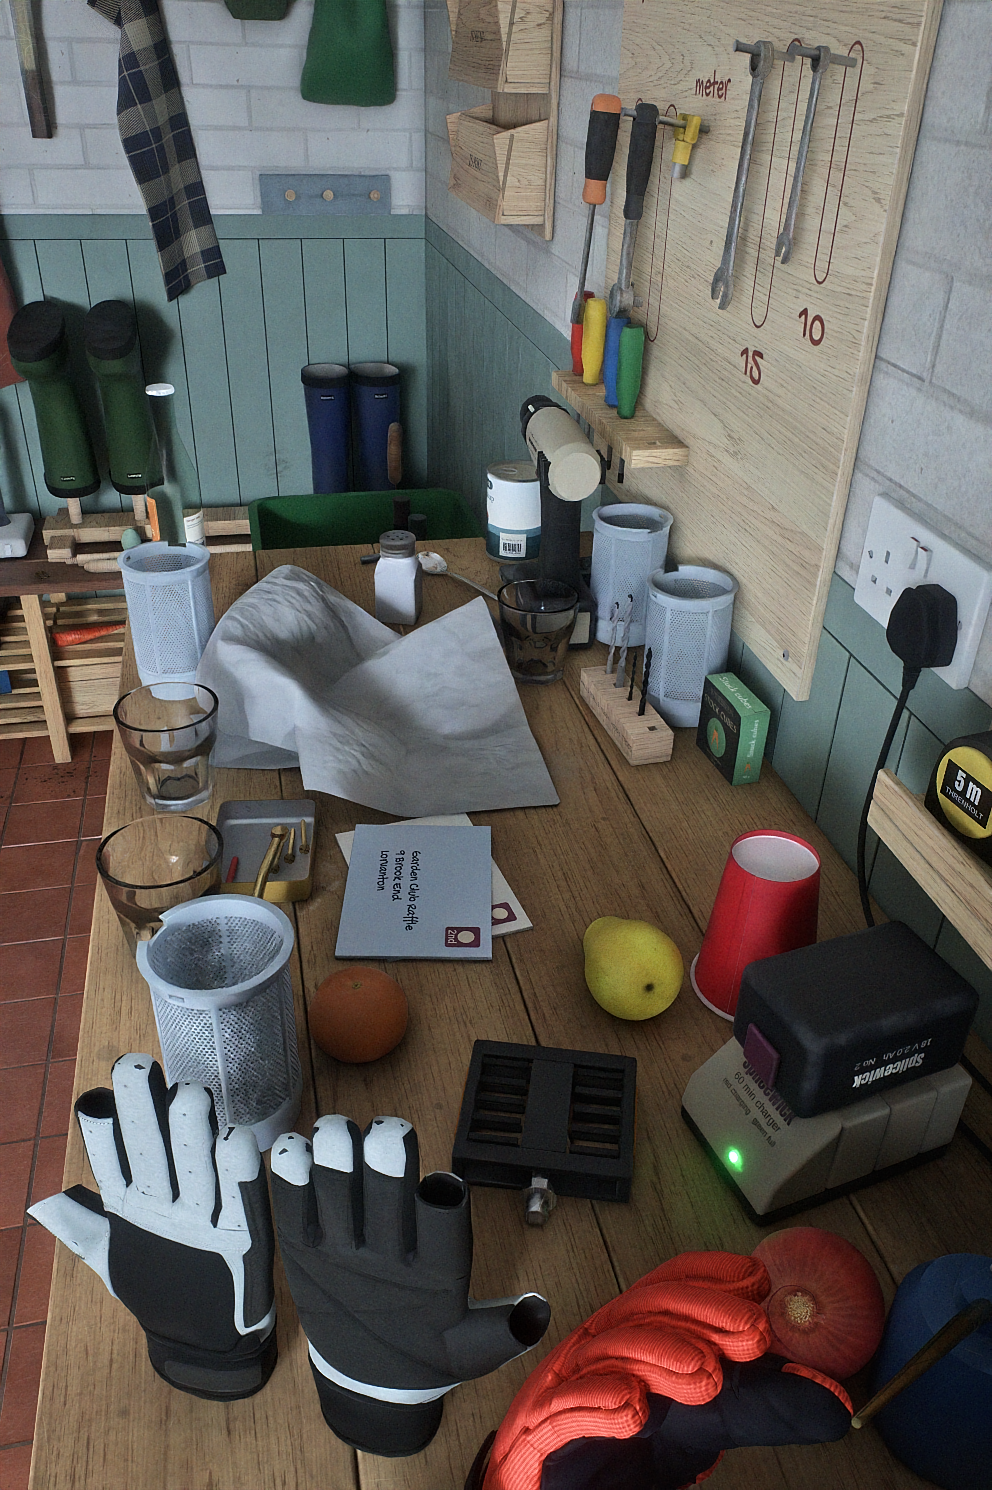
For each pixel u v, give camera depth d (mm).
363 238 2577
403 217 2571
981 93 698
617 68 1304
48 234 2433
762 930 754
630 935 761
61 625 2701
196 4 2284
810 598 944
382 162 2506
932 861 650
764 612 1032
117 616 2754
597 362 1339
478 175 1694
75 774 2621
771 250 953
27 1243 1622
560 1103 694
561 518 1186
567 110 1498
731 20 985
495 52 1527
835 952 661
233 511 2692
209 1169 486
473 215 2101
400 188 2541
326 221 2540
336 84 2349
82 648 2626
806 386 917
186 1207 499
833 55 797
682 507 1201
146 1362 579
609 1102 725
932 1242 650
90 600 2820
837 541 914
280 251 2552
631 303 1201
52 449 2487
